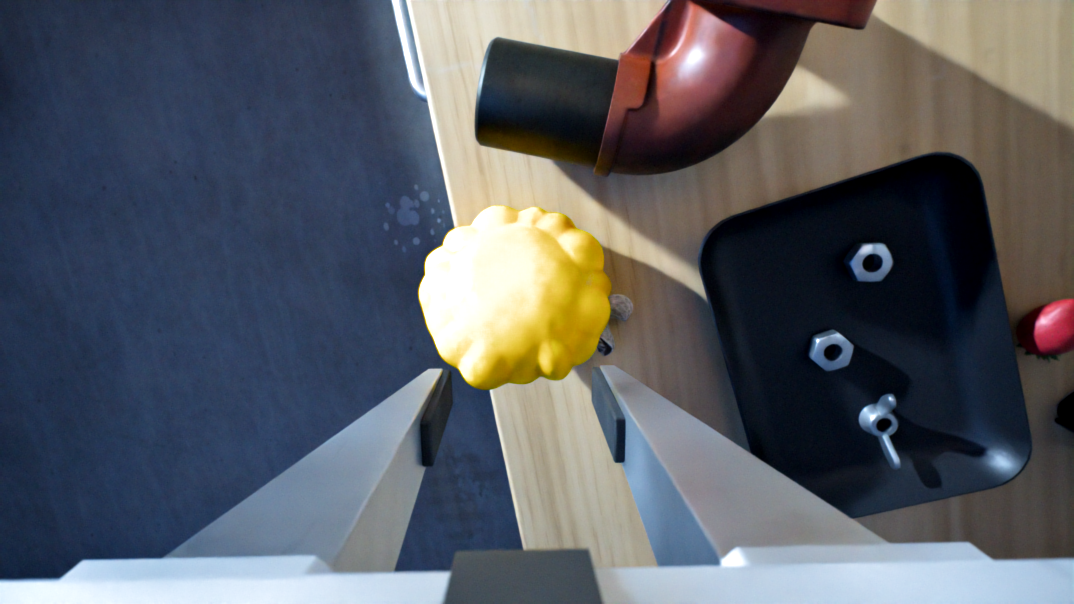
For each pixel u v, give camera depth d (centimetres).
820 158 26.4
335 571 5.4
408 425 9.3
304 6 114.1
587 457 31.1
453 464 132.5
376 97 116.3
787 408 28.9
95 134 125.2
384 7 112.3
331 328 128.6
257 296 129.1
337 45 115.0
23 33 122.1
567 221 26.3
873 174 24.4
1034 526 29.0
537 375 24.8
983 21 24.5
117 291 133.0
